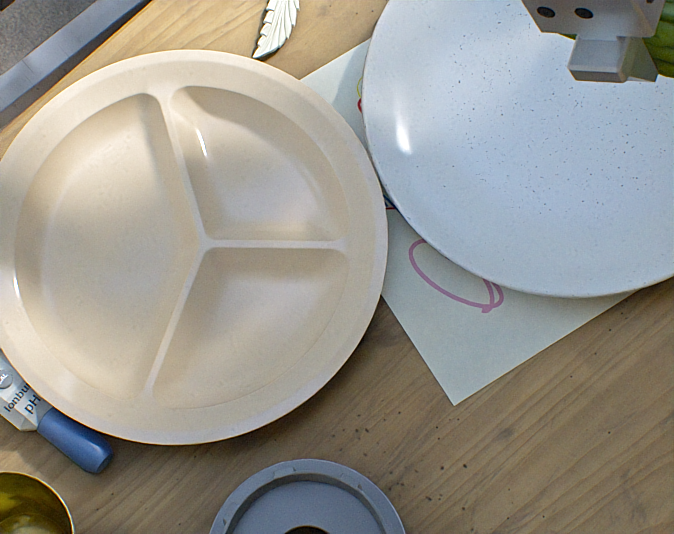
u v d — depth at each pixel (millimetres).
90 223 1136
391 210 1136
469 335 1111
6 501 1048
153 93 1144
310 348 1090
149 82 1144
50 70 1976
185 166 1128
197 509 1085
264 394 1079
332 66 1166
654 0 745
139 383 1092
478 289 1119
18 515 1065
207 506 1086
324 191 1134
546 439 1091
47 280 1125
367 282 1095
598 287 1093
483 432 1093
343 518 1040
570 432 1092
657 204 1121
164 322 1103
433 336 1111
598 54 765
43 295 1120
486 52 1155
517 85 1148
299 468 1050
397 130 1135
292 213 1134
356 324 1086
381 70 1142
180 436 1068
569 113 1141
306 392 1074
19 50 2137
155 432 1069
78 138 1144
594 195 1125
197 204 1120
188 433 1069
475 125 1141
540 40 1157
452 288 1120
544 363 1105
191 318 1105
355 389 1104
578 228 1118
